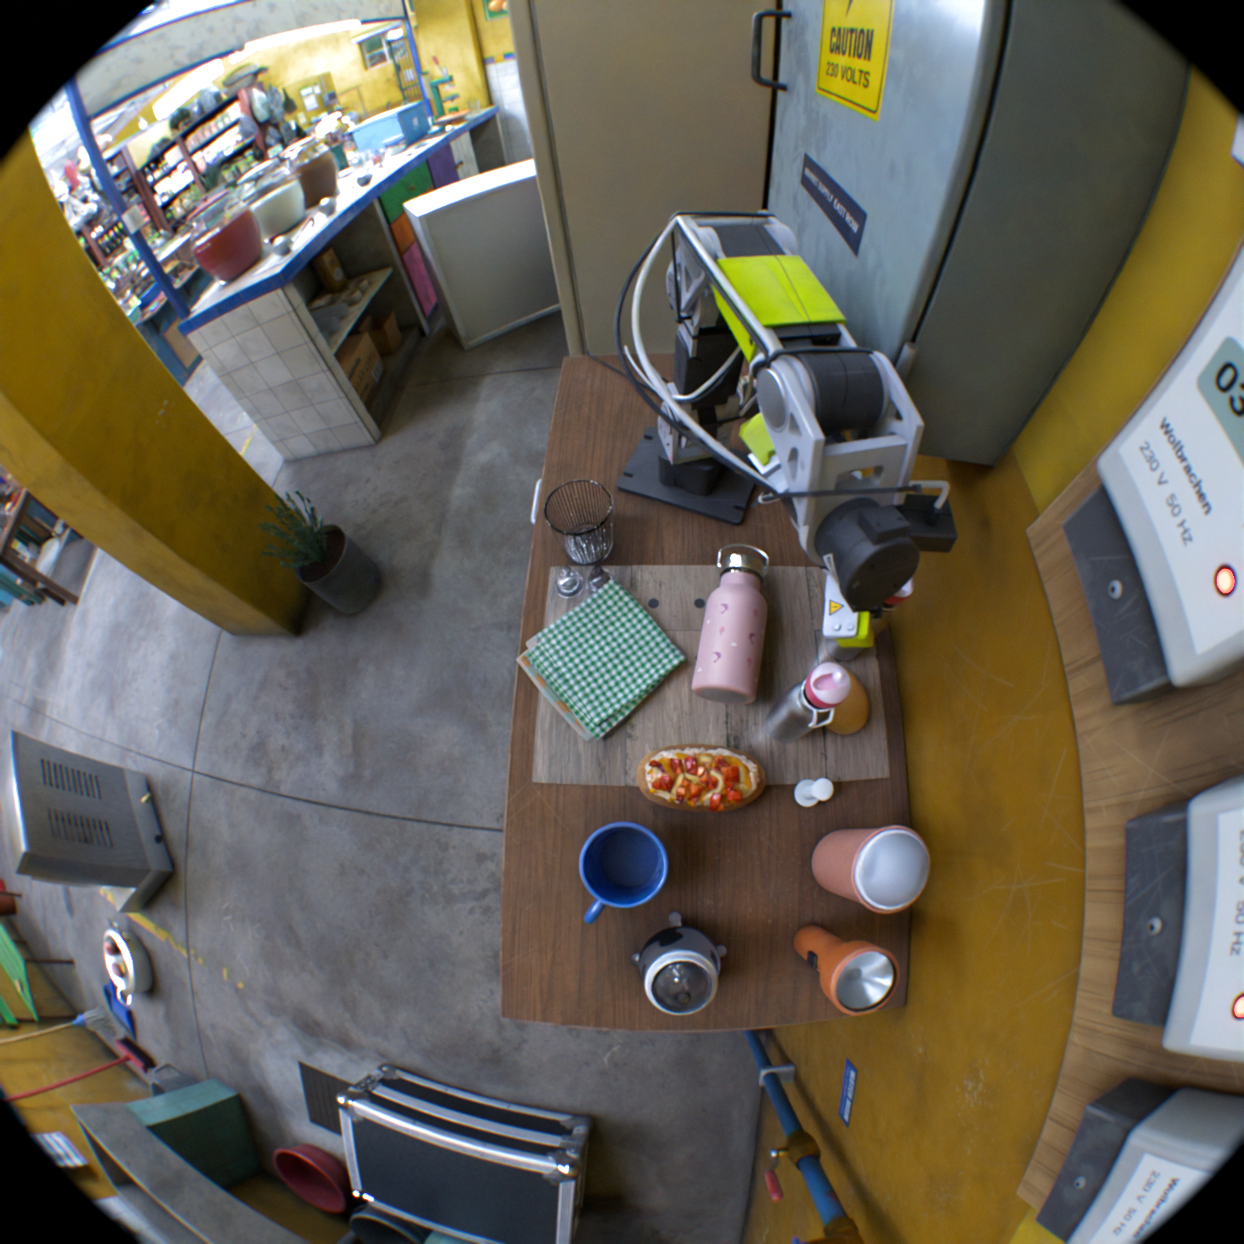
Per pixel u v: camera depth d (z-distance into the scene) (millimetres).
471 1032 1030
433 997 1071
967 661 407
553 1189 624
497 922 1164
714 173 894
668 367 786
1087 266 151
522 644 604
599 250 1139
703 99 688
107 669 1525
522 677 588
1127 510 150
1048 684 287
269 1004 1012
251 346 1238
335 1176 666
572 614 601
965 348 242
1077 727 236
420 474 1757
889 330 256
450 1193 594
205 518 1030
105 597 1705
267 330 1196
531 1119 860
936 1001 353
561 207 1008
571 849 510
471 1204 581
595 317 1370
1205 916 74
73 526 724
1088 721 225
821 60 199
